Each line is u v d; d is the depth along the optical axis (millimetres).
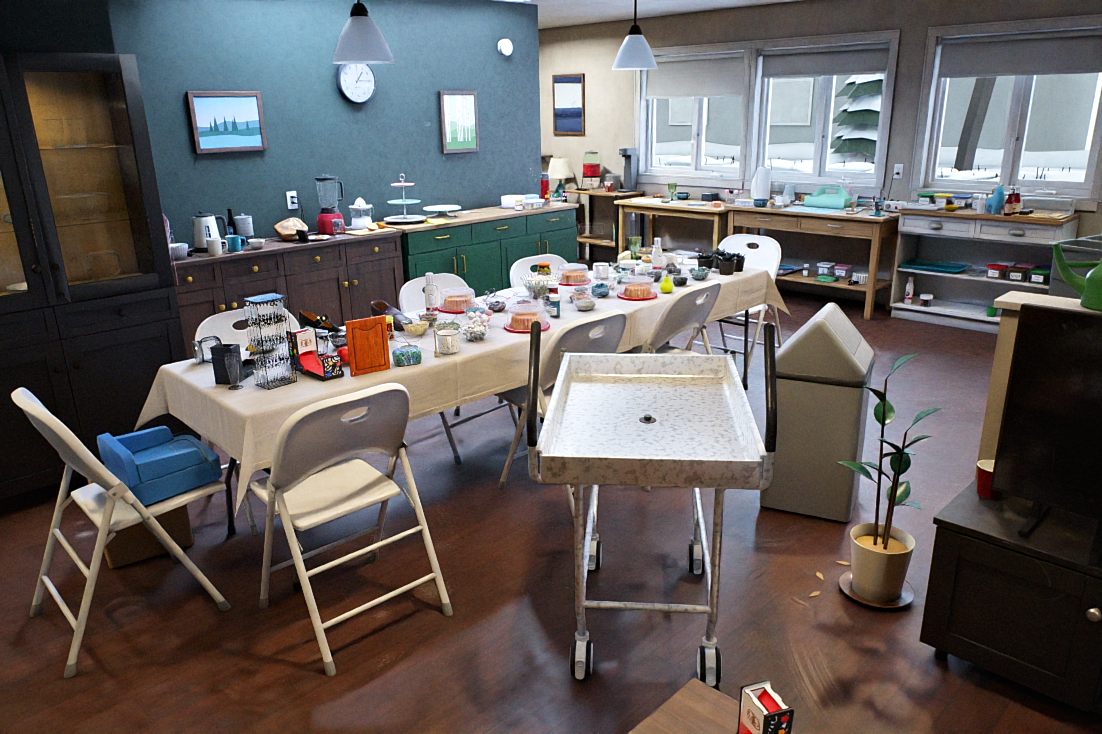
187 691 2438
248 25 5014
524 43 6614
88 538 3327
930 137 6358
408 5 5780
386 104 5821
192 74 4841
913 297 6562
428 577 2750
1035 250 5917
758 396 4774
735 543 3193
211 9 4840
